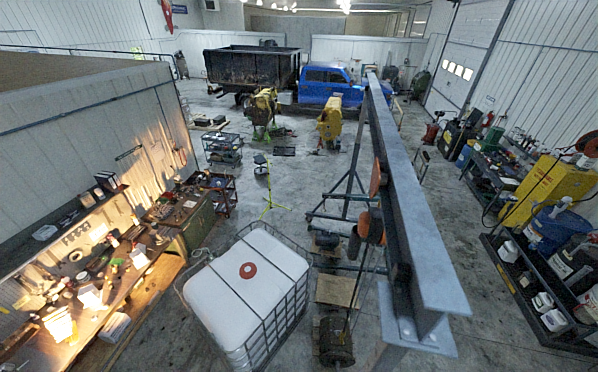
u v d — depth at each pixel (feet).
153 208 11.890
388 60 42.343
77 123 8.180
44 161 7.398
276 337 8.588
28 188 7.096
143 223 11.007
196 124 27.337
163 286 10.760
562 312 9.835
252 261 8.506
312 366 8.582
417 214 2.467
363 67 43.568
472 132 21.057
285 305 7.807
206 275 7.992
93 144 8.809
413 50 40.718
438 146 24.655
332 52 43.429
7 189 6.641
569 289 9.731
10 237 6.839
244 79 30.248
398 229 3.006
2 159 6.461
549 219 11.506
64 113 7.574
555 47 14.593
